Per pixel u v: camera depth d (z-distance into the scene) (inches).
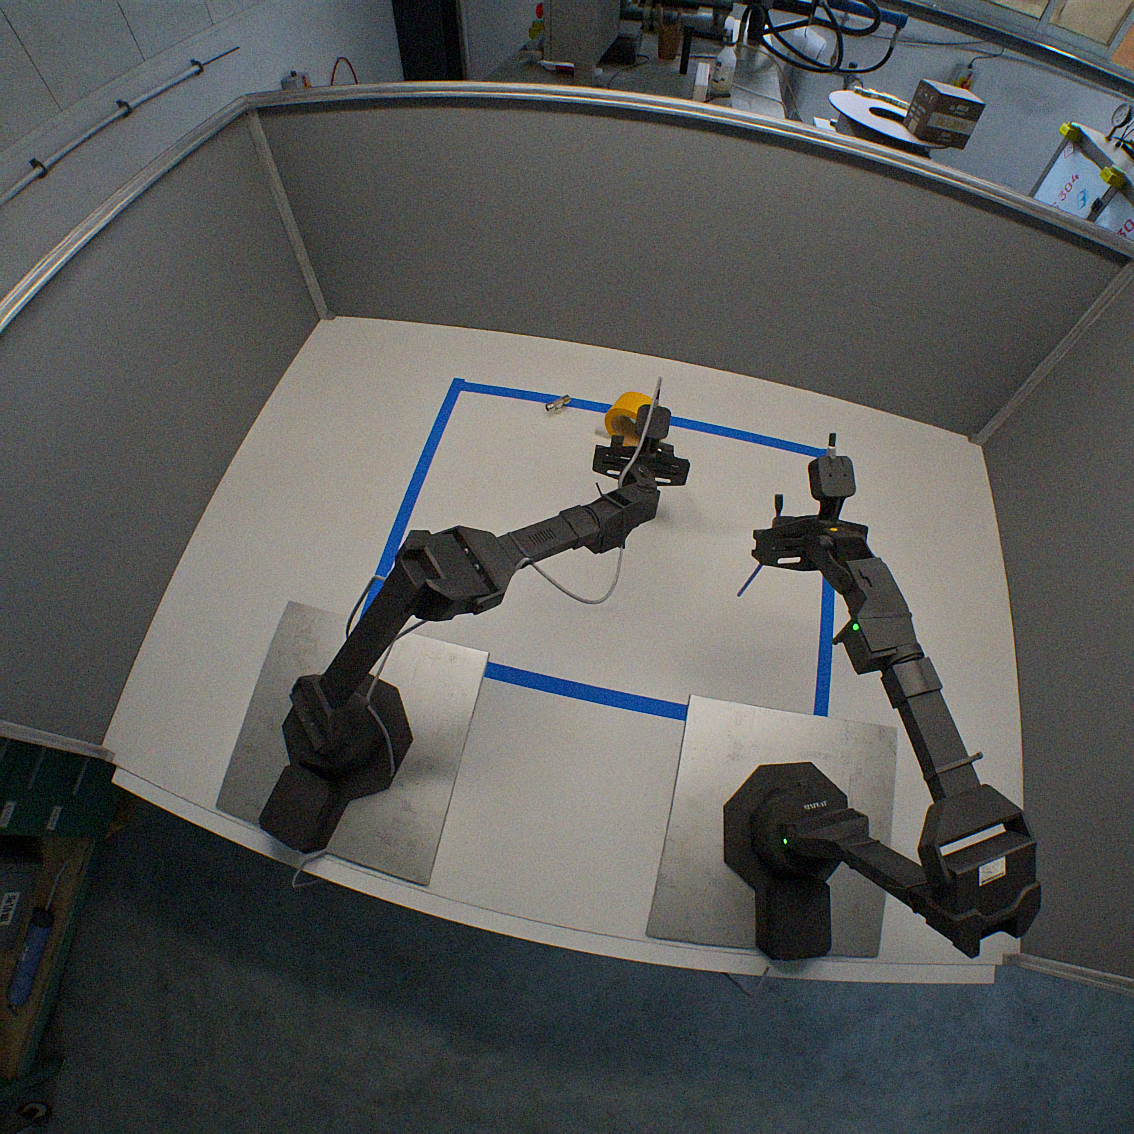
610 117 28.84
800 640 35.36
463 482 40.43
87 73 42.61
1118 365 27.18
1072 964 21.36
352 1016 46.29
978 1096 40.69
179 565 36.95
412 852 28.77
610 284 40.92
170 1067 41.38
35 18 34.88
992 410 40.63
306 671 33.41
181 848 53.11
